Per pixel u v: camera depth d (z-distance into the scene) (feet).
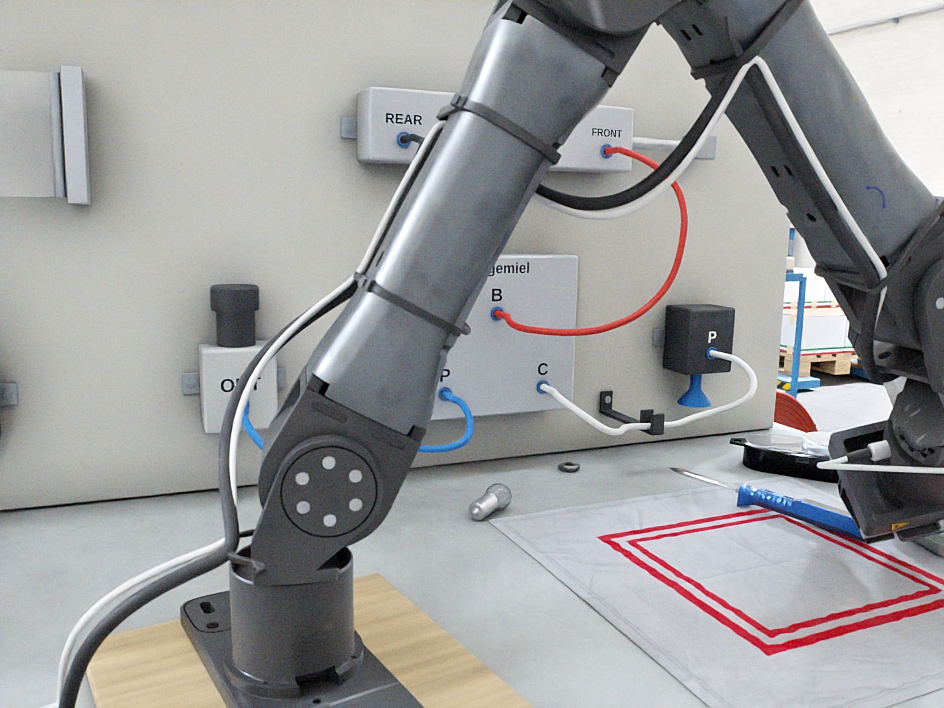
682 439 2.956
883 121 29.014
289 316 2.309
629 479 2.490
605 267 2.692
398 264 1.171
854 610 1.644
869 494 1.770
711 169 2.795
